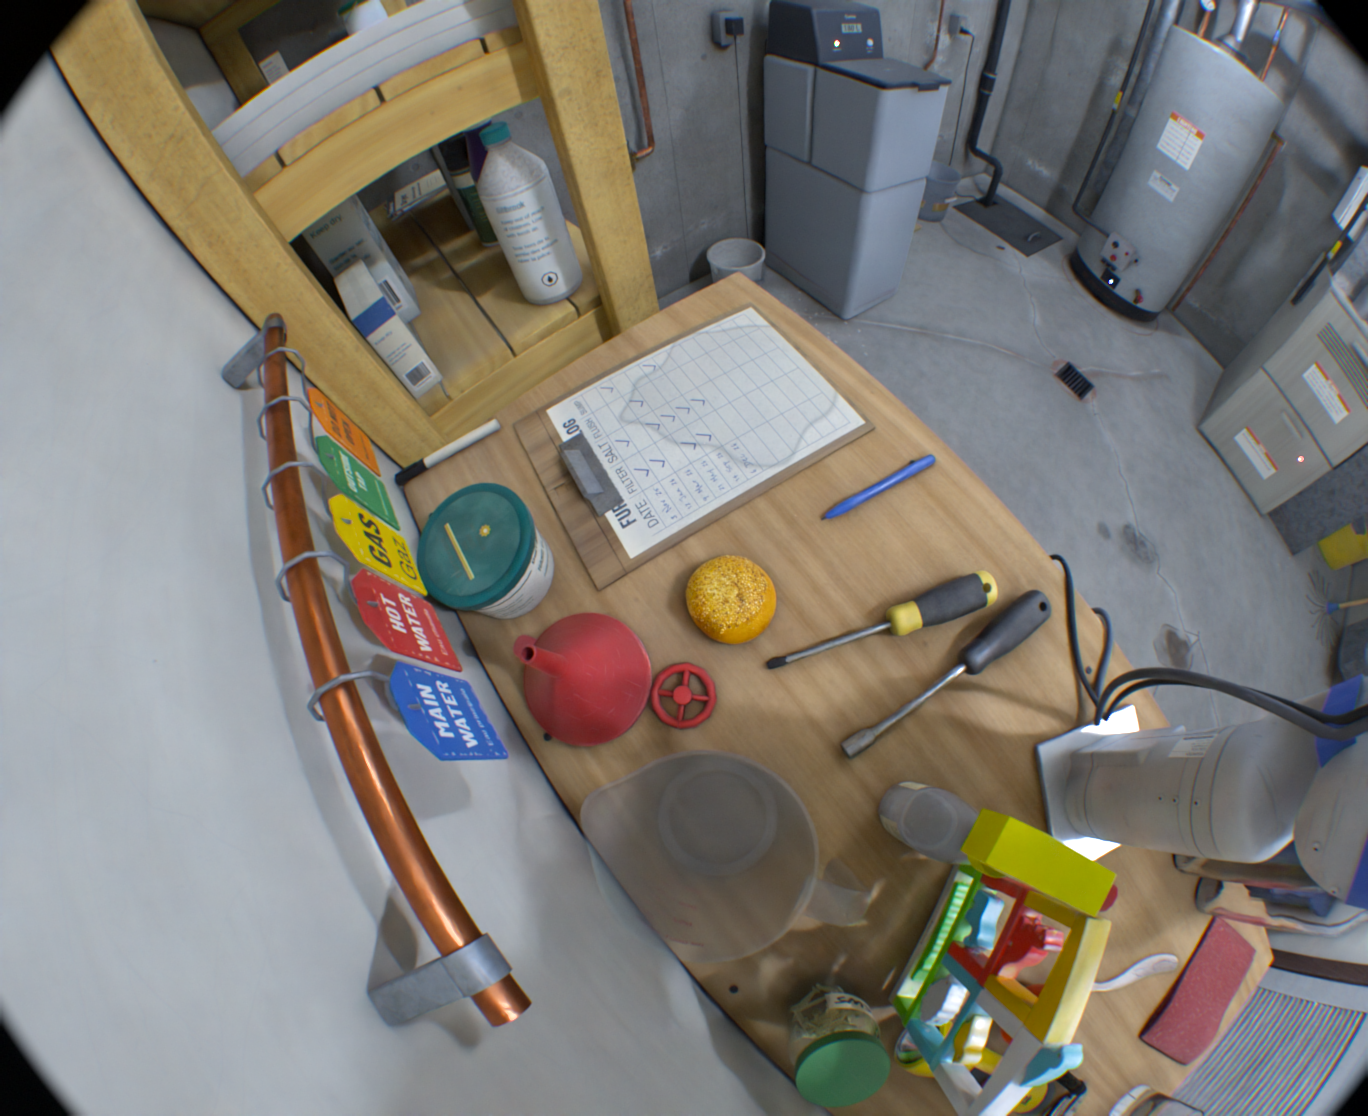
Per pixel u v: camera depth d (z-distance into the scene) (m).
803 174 1.254
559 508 0.463
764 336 0.518
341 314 0.359
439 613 0.406
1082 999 0.135
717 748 0.381
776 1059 0.280
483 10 0.216
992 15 1.025
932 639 0.396
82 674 0.063
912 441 0.462
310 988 0.081
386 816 0.121
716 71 1.023
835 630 0.406
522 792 0.329
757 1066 0.262
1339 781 0.071
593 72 0.291
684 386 0.500
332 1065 0.064
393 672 0.188
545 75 0.275
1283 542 1.188
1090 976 0.141
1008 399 1.495
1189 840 0.179
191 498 0.152
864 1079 0.194
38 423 0.056
